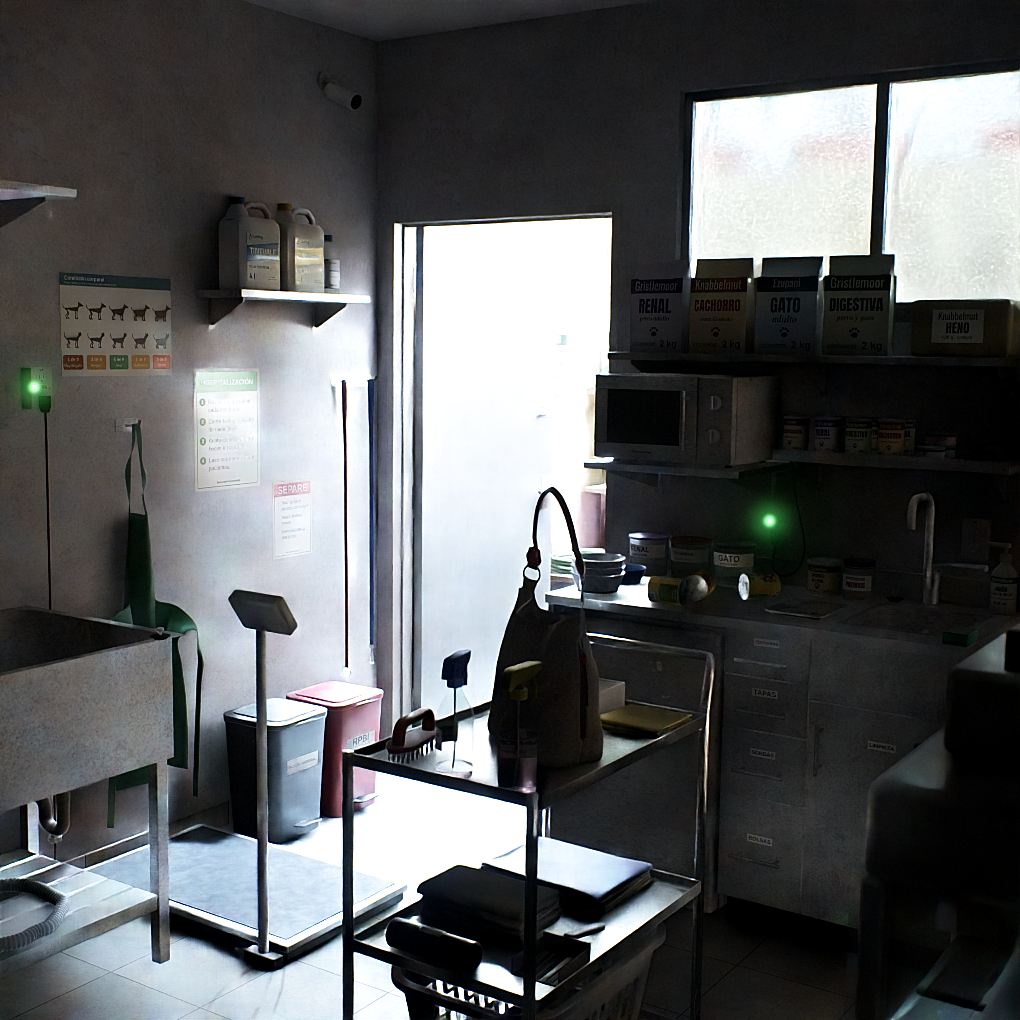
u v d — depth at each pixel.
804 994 3.455
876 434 3.974
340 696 4.707
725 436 3.921
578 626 2.579
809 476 4.107
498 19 4.609
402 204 4.971
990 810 0.986
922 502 3.999
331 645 5.008
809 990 3.477
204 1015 3.308
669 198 4.369
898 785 1.028
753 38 4.163
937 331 3.731
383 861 4.307
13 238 3.753
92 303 3.990
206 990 3.436
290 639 4.819
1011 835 0.977
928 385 3.959
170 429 4.280
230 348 4.469
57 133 3.847
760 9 4.142
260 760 3.515
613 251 4.500
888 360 3.754
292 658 4.835
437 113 4.848
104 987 3.444
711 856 3.821
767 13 4.131
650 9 4.347
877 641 3.493
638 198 4.431
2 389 3.761
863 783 3.565
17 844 3.916
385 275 5.045
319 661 4.958
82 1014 3.305
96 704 3.316
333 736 4.636
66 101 3.864
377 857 4.340
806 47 4.073
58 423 3.925
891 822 1.027
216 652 4.521
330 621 4.993
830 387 4.125
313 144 4.725
